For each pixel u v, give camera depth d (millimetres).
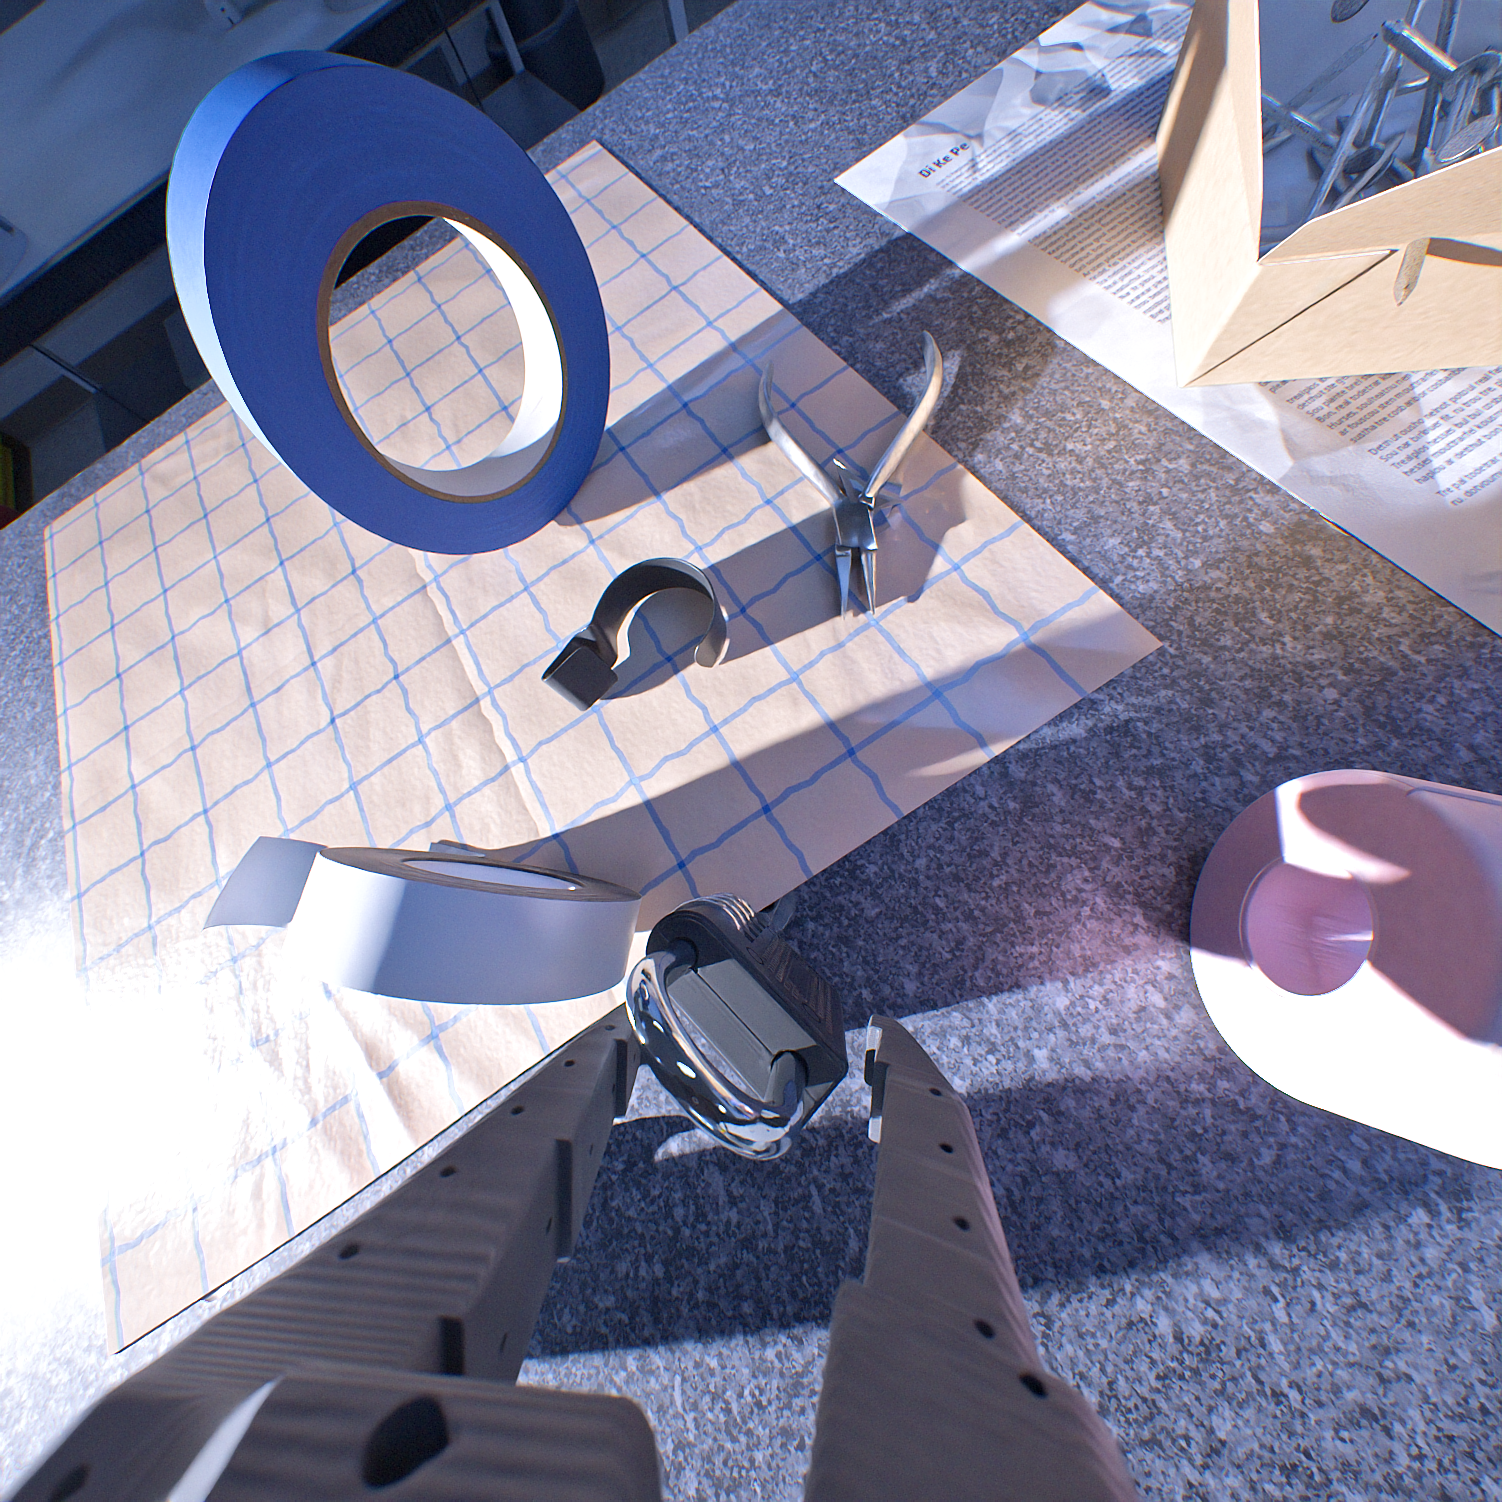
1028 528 175
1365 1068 85
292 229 119
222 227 111
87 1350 168
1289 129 175
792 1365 129
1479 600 142
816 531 193
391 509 171
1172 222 189
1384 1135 117
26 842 240
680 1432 130
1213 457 169
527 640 208
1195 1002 131
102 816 233
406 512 175
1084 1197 125
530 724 197
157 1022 196
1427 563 147
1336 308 146
